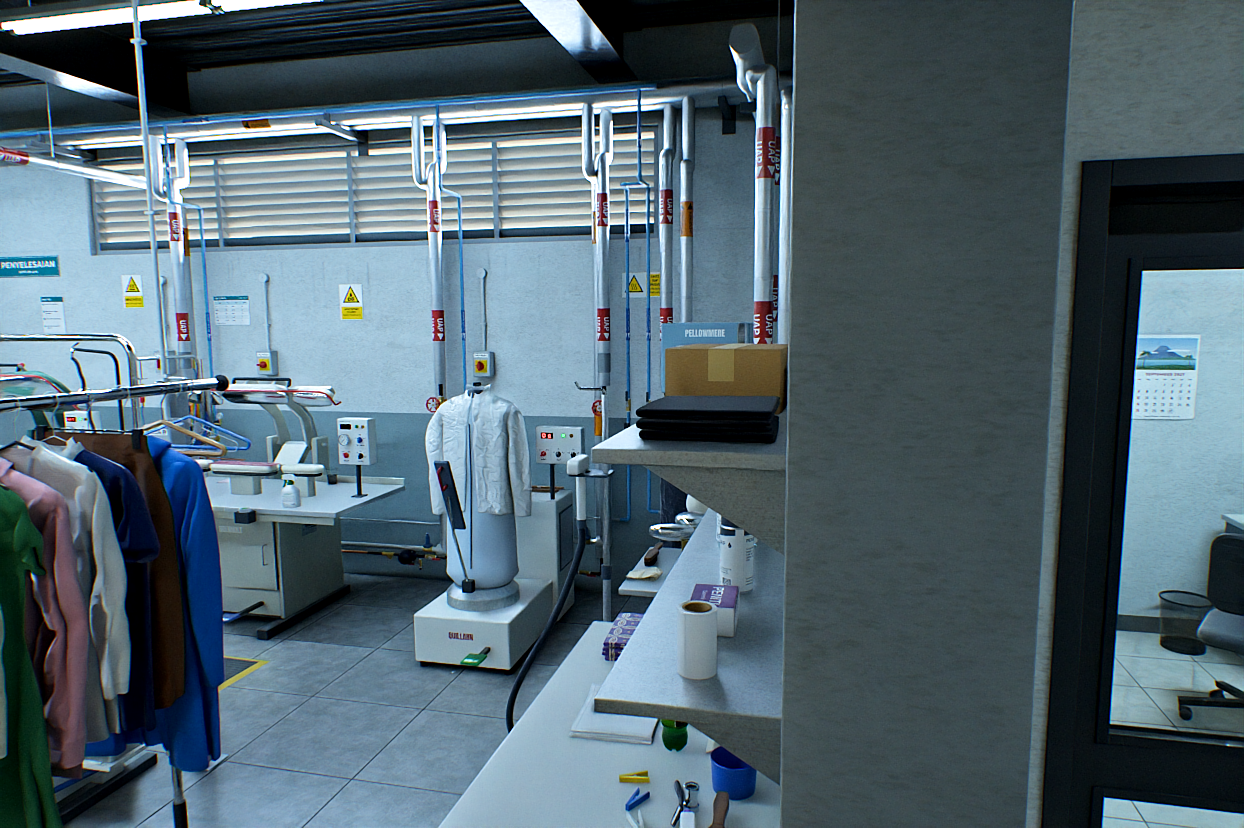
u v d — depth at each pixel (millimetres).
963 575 710
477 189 5392
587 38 4125
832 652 746
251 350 5850
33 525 1625
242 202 5833
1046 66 646
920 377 698
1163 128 1345
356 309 5608
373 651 4491
